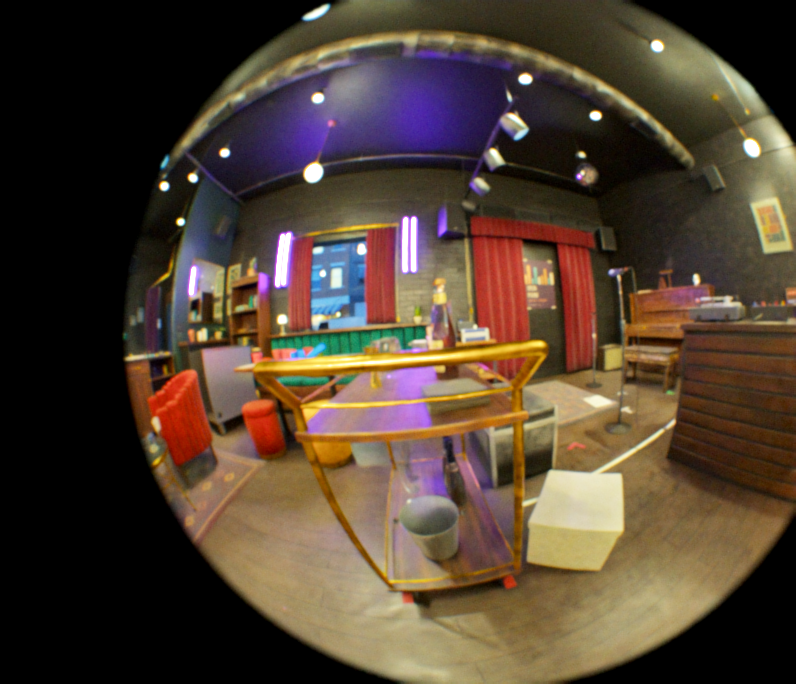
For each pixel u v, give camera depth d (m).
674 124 1.261
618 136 1.964
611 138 2.050
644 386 2.399
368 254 2.681
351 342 2.636
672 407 1.631
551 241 3.554
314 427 0.303
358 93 1.133
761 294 1.180
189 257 0.885
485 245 3.072
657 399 1.915
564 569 0.471
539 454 1.176
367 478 1.123
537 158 2.816
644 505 0.682
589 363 3.700
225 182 1.125
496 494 1.035
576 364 3.600
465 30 0.582
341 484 1.003
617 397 2.240
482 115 1.893
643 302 3.024
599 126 1.867
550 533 0.509
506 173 3.271
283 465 0.998
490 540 0.560
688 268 2.349
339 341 2.599
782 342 0.316
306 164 1.947
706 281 2.072
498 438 1.097
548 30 0.517
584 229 3.787
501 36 0.670
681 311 2.342
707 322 0.844
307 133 1.385
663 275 2.845
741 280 1.480
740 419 0.524
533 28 0.522
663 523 0.510
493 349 0.271
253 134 0.797
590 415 1.913
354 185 2.624
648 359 2.242
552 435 1.198
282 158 1.556
